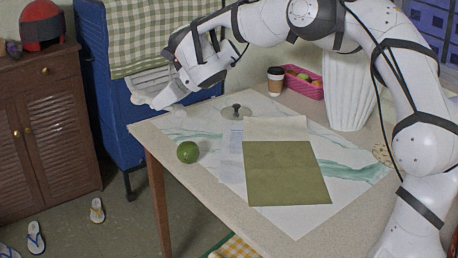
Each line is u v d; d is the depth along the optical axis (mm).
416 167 481
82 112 1764
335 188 936
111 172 2223
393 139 520
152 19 1579
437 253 596
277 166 1019
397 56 556
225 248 1140
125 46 1561
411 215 585
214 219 1892
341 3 600
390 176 975
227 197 913
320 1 620
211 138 1148
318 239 784
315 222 830
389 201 883
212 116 1270
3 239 1658
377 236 780
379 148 1093
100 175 1984
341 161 1041
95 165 1937
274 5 756
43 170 1743
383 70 590
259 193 923
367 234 788
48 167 1759
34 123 1622
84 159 1882
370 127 1215
